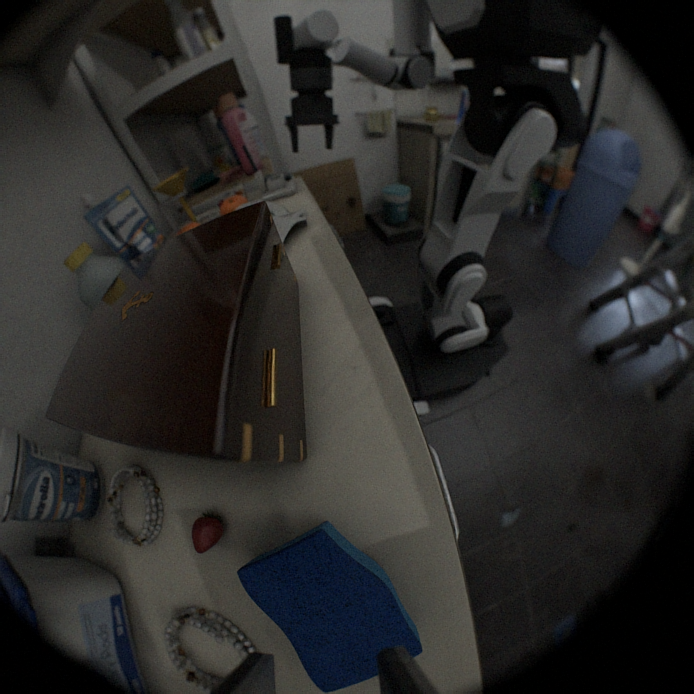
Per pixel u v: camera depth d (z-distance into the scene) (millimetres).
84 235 263
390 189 1303
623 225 853
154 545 95
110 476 140
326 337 187
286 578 65
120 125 302
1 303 111
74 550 77
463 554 392
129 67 305
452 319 608
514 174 212
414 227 1430
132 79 336
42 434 130
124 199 299
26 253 150
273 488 120
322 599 54
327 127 368
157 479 135
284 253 193
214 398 61
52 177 178
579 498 286
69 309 223
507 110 161
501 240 1260
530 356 749
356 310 196
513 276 1047
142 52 324
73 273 237
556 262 982
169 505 119
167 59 491
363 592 53
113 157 326
